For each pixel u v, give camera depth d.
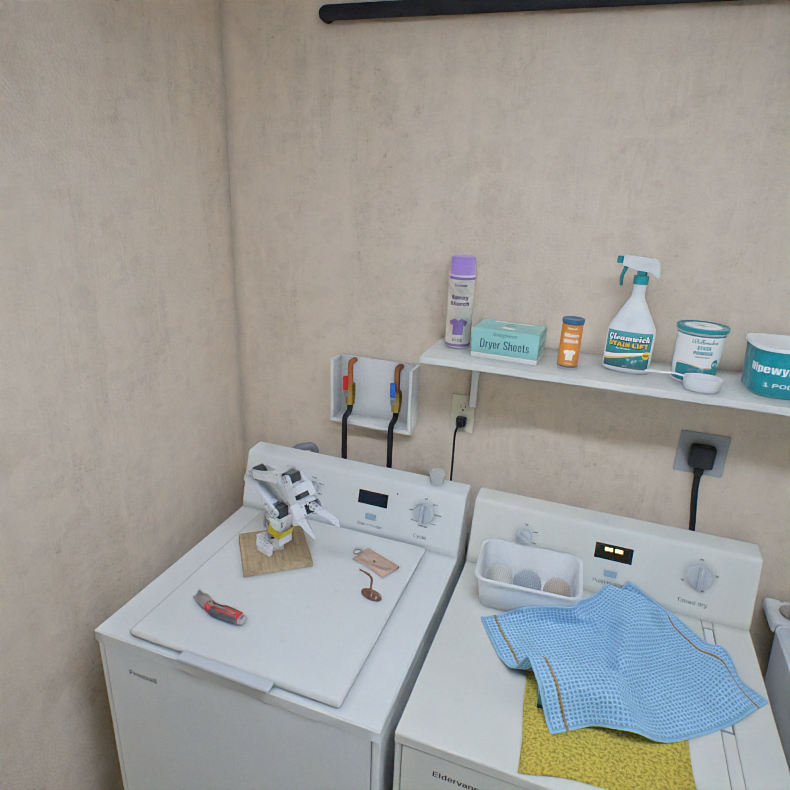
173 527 1.760
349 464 1.722
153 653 1.254
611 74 1.338
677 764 1.047
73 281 1.297
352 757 1.140
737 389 1.309
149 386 1.571
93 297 1.354
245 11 1.582
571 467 1.666
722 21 1.239
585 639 1.328
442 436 1.777
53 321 1.265
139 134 1.407
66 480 1.363
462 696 1.171
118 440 1.496
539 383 1.621
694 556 1.404
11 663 1.299
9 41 1.087
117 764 1.687
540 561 1.505
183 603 1.362
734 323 1.409
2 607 1.256
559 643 1.313
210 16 1.572
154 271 1.523
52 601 1.378
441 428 1.770
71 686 1.475
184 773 1.360
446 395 1.730
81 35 1.223
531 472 1.713
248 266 1.827
